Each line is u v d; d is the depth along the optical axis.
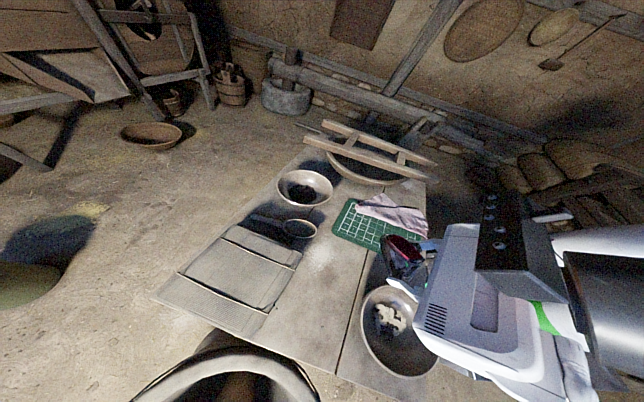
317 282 0.377
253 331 0.262
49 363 0.553
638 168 1.305
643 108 1.387
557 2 1.116
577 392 0.098
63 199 0.871
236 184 1.171
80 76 0.881
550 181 1.521
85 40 0.831
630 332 0.098
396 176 0.603
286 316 0.326
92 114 1.289
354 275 0.405
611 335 0.102
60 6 0.728
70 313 0.631
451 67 1.549
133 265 0.763
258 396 0.443
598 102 1.439
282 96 1.716
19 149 0.988
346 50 1.690
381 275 0.420
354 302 0.370
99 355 0.585
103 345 0.601
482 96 1.651
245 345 0.340
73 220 0.821
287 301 0.342
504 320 0.131
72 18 0.768
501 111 1.701
